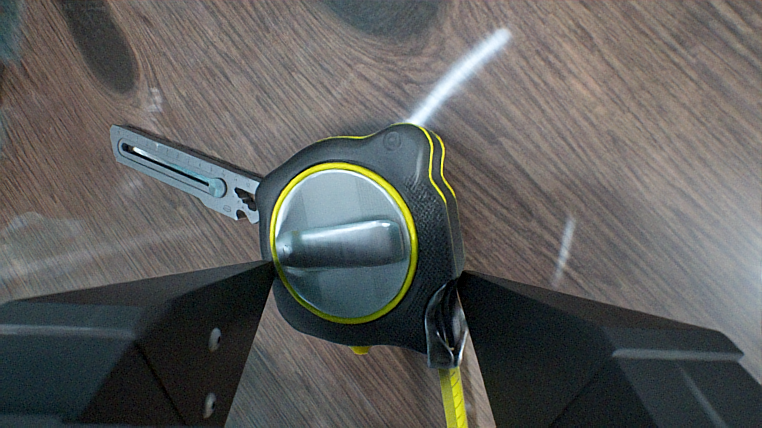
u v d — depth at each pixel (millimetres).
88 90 256
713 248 129
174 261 243
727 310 130
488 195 157
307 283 149
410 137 125
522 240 154
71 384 51
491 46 149
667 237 134
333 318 145
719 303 130
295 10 183
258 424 231
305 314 152
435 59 159
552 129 144
